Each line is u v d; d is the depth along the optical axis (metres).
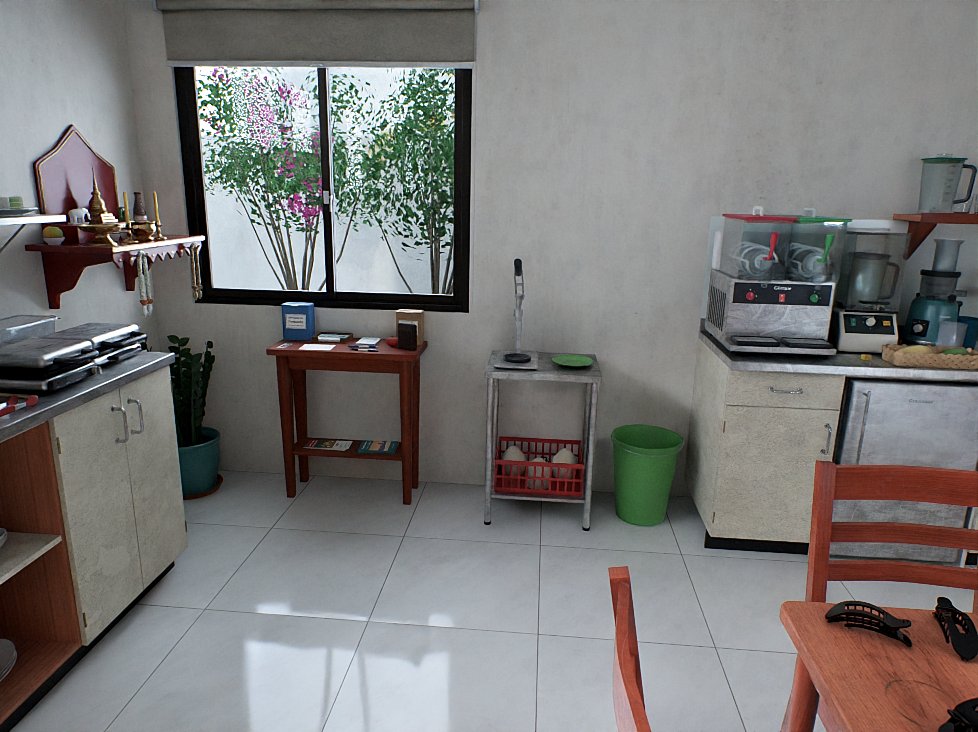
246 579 2.593
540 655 2.203
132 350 2.333
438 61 2.957
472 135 3.039
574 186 3.054
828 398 2.616
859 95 2.857
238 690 2.024
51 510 1.946
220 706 1.960
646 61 2.899
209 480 3.286
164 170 3.205
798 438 2.666
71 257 2.593
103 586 2.133
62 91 2.679
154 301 3.372
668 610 2.455
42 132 2.583
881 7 2.769
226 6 2.947
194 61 3.042
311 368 3.109
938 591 2.609
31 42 2.510
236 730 1.875
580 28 2.890
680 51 2.877
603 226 3.087
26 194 2.516
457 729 1.895
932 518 2.700
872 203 2.959
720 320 2.821
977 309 3.028
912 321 2.845
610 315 3.186
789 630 1.191
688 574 2.692
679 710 1.982
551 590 2.563
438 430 3.410
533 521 3.094
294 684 2.053
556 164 3.038
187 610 2.397
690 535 2.997
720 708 1.993
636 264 3.116
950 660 1.101
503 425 3.372
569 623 2.369
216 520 3.042
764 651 2.247
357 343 3.167
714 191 3.006
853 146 2.909
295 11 2.958
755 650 2.251
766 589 2.599
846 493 1.525
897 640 1.148
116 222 2.821
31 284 2.560
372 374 3.367
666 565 2.752
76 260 2.594
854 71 2.836
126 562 2.248
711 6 2.824
